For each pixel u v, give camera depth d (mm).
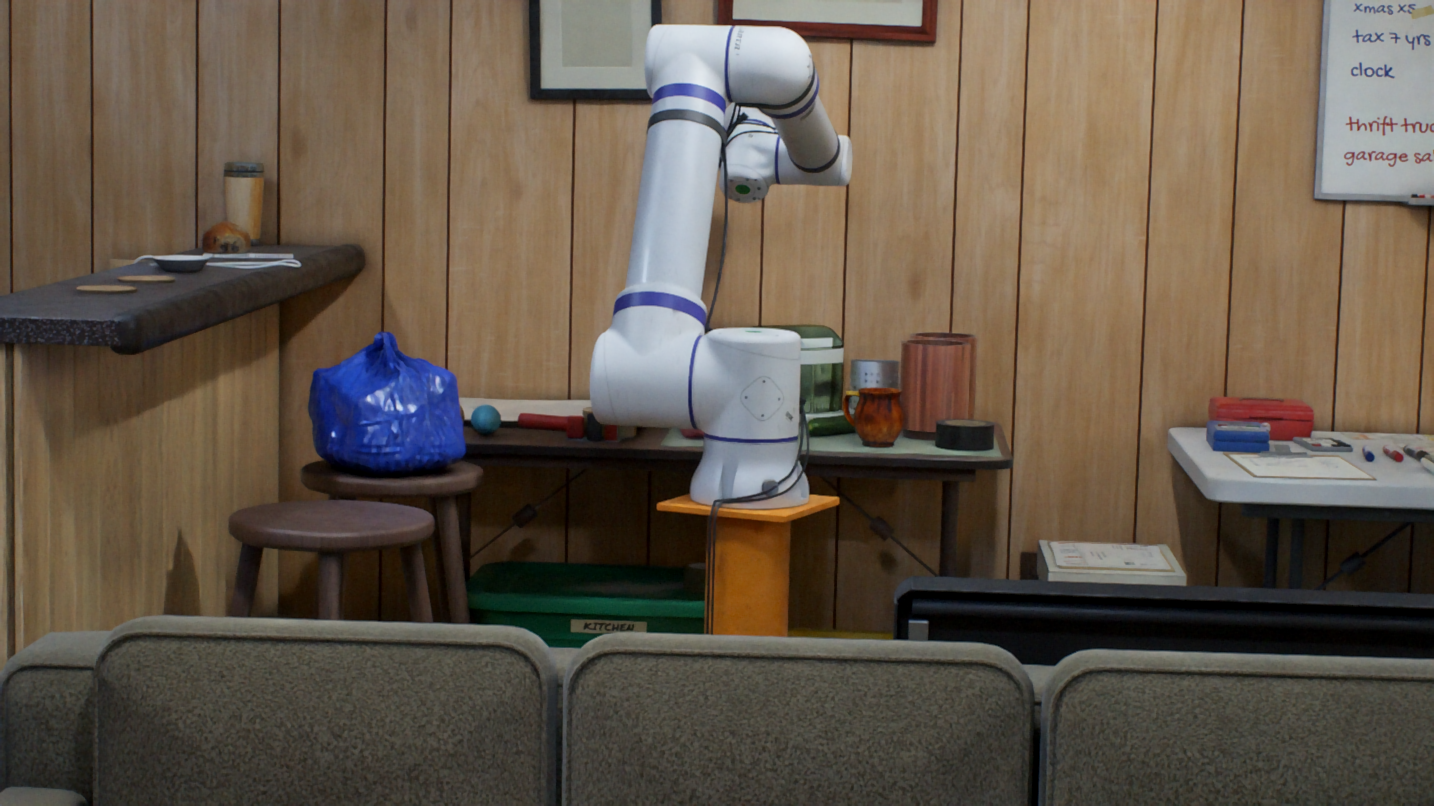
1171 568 5367
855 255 5737
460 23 5732
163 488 4894
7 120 5816
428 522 4286
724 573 4487
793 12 5680
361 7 5741
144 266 5093
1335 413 5713
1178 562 5769
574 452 5183
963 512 5785
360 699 3008
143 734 3029
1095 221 5698
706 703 2987
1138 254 5700
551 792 3048
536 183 5761
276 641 3027
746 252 5750
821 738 2974
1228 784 2949
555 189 5760
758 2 5681
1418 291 5673
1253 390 5718
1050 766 2986
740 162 5255
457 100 5751
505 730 3009
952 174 5705
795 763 2976
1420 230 5658
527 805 3024
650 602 5323
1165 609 3256
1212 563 5765
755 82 4698
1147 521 5763
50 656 3181
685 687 2992
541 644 3047
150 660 3029
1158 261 5699
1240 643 3287
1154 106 5663
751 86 4705
